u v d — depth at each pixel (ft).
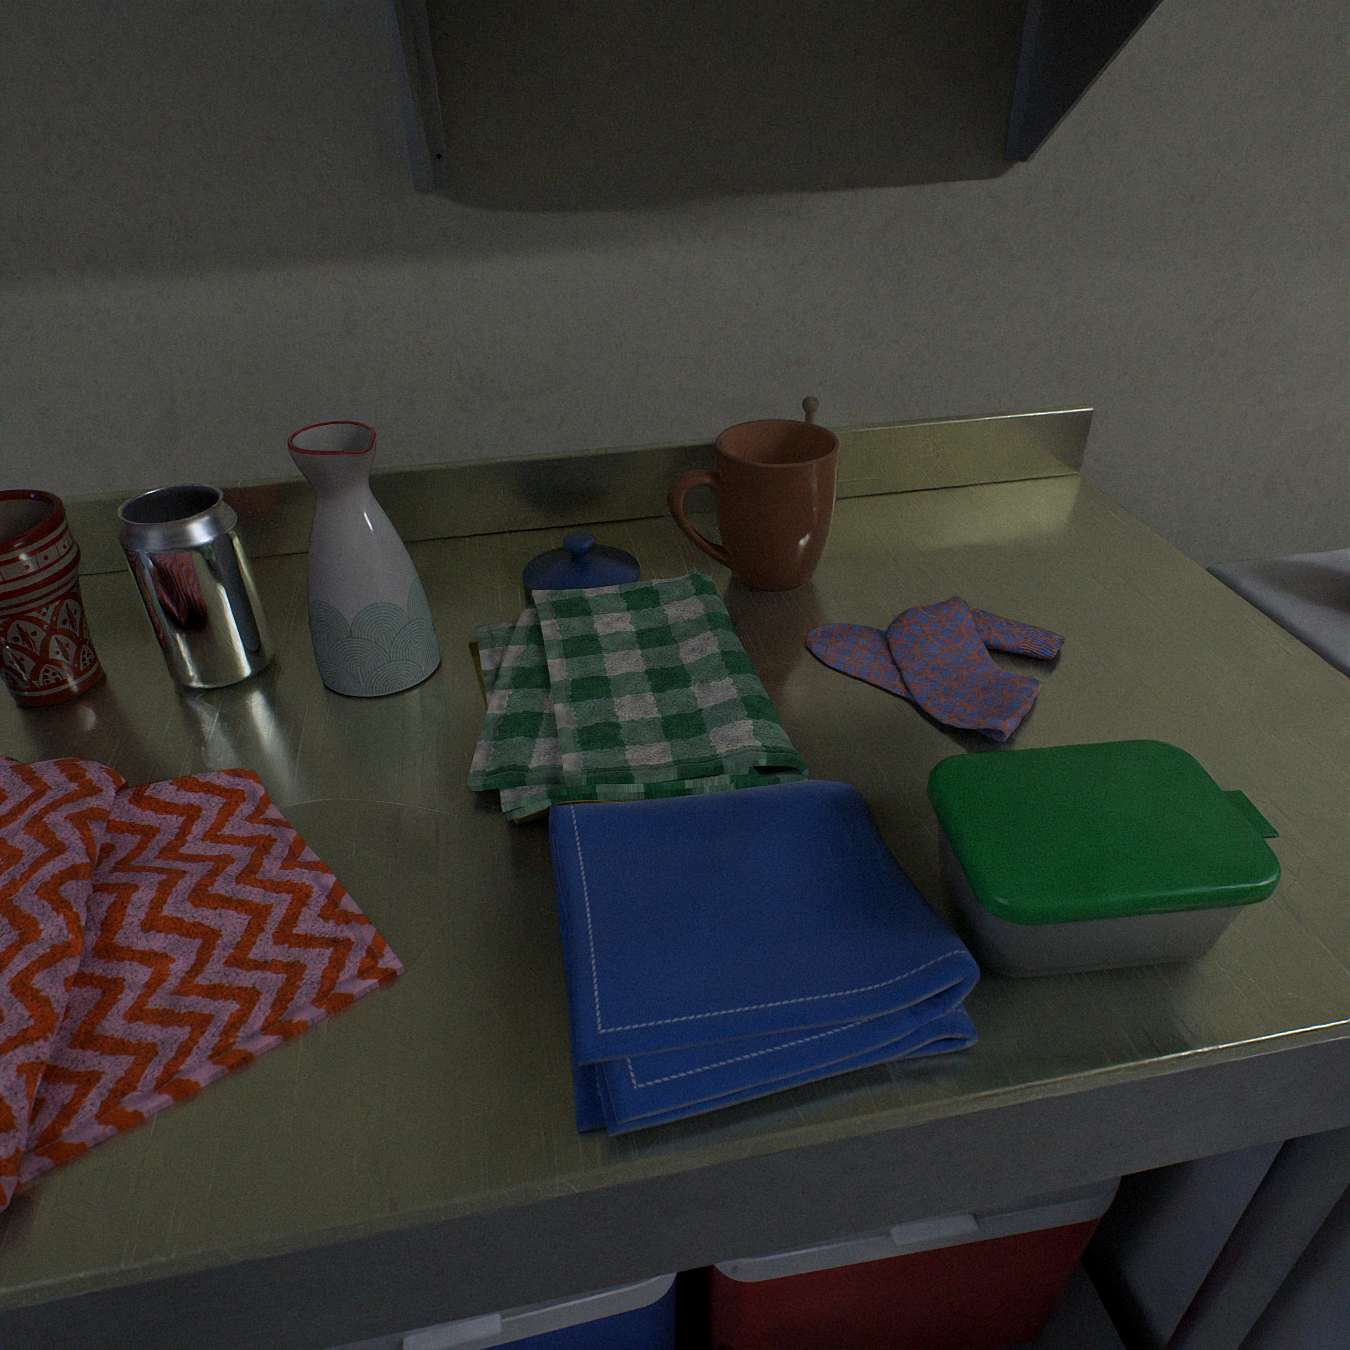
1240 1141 1.504
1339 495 3.162
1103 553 2.485
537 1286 1.334
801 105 2.244
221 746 1.906
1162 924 1.510
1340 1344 2.566
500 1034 1.370
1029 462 2.828
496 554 2.536
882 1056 1.293
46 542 1.855
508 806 1.628
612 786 1.656
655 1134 1.247
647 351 2.483
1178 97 2.393
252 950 1.479
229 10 1.954
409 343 2.362
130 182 2.078
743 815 1.618
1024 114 2.337
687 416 2.597
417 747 1.894
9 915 1.437
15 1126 1.219
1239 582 2.626
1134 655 2.109
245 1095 1.301
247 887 1.557
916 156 2.352
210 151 2.075
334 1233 1.170
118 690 2.066
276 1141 1.248
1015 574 2.405
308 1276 1.213
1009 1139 1.363
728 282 2.428
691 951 1.398
